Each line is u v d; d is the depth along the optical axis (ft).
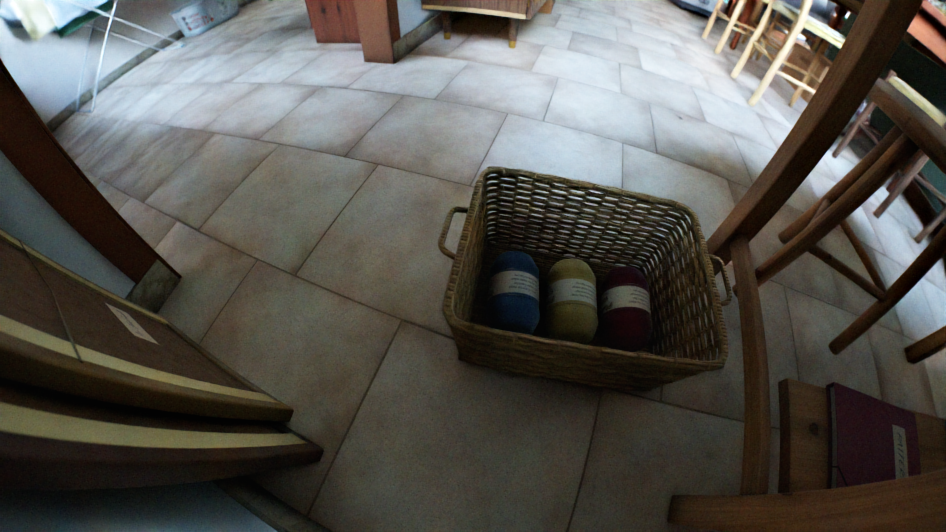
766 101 3.666
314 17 3.934
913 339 1.333
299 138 2.688
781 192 1.090
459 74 3.365
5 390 0.253
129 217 2.186
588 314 1.400
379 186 2.280
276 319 1.671
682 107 3.151
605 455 1.267
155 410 0.647
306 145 2.616
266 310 1.701
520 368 1.401
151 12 5.246
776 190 1.098
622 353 1.006
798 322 1.578
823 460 0.654
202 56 4.783
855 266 1.828
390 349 1.591
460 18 4.794
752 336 1.058
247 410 1.042
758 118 3.247
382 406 1.423
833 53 4.006
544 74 3.417
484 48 3.879
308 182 2.327
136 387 0.581
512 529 1.101
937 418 0.558
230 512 0.805
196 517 0.639
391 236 2.012
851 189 0.928
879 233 2.083
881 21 0.421
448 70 3.436
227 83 3.685
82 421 0.378
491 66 3.509
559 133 2.678
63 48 3.547
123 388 0.541
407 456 1.291
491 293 1.538
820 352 1.432
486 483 1.223
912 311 1.488
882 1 0.389
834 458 0.637
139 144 2.951
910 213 2.357
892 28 0.407
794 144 0.949
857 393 0.728
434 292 1.782
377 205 2.170
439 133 2.660
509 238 1.894
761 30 3.156
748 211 1.259
